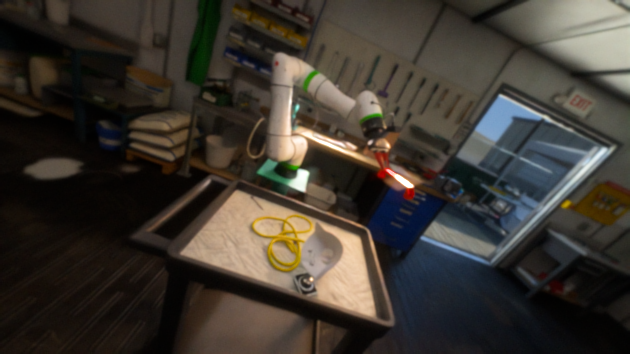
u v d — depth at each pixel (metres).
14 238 1.126
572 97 2.179
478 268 2.930
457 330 1.797
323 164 2.627
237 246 0.678
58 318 0.936
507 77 2.176
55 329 0.904
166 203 1.741
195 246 0.619
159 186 1.876
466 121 2.361
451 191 1.874
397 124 2.378
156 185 1.872
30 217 1.245
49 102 2.029
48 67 1.979
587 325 2.755
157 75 2.277
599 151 2.553
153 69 2.281
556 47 1.874
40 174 1.514
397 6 1.984
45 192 1.413
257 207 0.890
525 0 1.482
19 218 1.217
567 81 2.168
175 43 2.177
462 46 2.087
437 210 2.131
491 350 1.754
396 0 1.967
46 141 1.809
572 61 1.966
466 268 2.795
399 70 2.168
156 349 0.708
